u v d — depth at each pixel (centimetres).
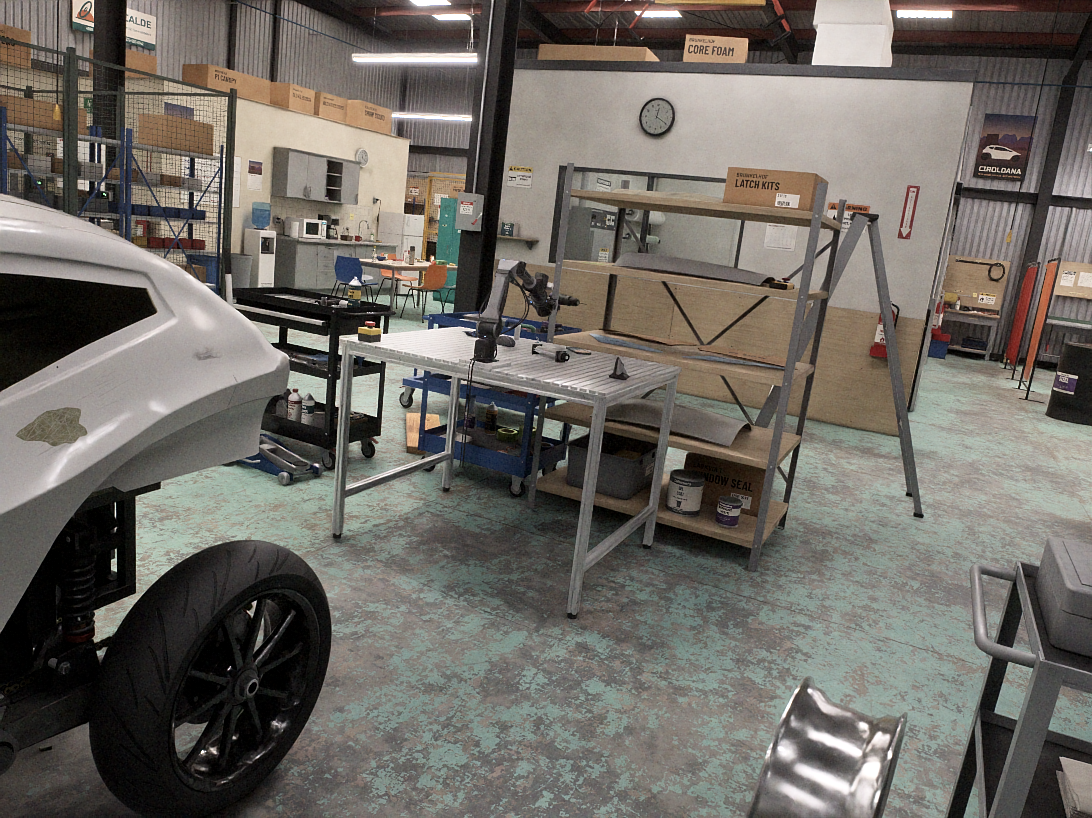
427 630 275.2
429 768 205.2
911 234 671.5
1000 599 360.5
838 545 407.8
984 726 163.0
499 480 448.7
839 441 654.2
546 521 393.6
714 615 312.5
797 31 1560.5
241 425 187.6
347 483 413.7
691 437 381.1
